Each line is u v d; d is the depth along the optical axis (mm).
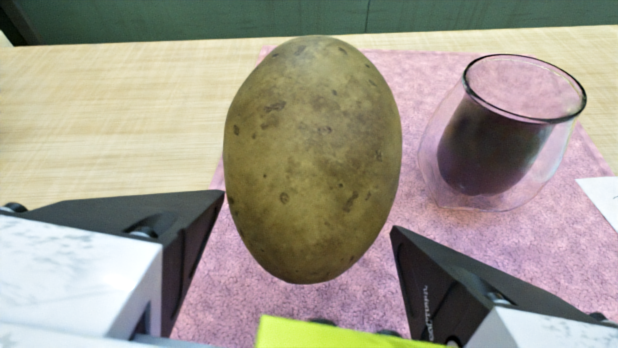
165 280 70
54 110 326
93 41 1099
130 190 257
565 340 64
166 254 67
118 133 301
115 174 268
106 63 381
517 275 202
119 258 58
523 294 84
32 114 322
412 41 398
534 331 65
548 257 209
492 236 220
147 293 60
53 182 264
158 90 344
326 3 1027
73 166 275
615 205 233
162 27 1069
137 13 1032
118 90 345
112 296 51
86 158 281
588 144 274
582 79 340
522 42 391
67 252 56
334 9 1042
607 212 229
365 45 395
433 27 1098
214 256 215
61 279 52
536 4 1050
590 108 309
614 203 234
